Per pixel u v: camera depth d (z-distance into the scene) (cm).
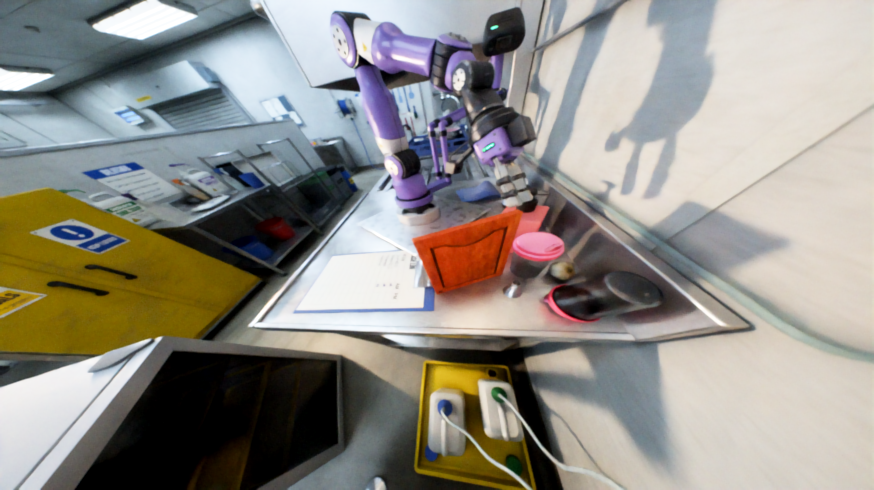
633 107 24.4
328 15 45.0
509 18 36.8
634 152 24.8
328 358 95.7
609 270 28.1
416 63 24.6
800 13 12.6
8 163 94.5
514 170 27.5
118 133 446.6
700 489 20.7
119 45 283.9
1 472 28.5
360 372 99.4
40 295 78.9
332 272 46.8
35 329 77.5
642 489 28.1
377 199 83.2
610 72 27.3
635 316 24.5
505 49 40.3
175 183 147.8
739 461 17.4
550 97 43.7
